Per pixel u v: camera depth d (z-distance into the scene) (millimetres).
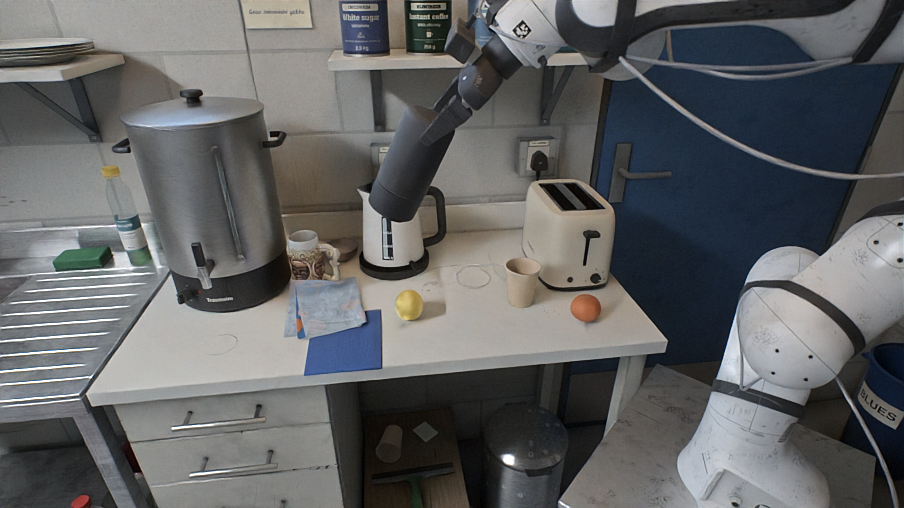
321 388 974
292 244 1085
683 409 941
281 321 1059
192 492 1064
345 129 1284
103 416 957
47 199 1269
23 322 1060
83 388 884
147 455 998
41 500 1458
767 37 1317
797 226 1626
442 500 1426
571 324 1045
